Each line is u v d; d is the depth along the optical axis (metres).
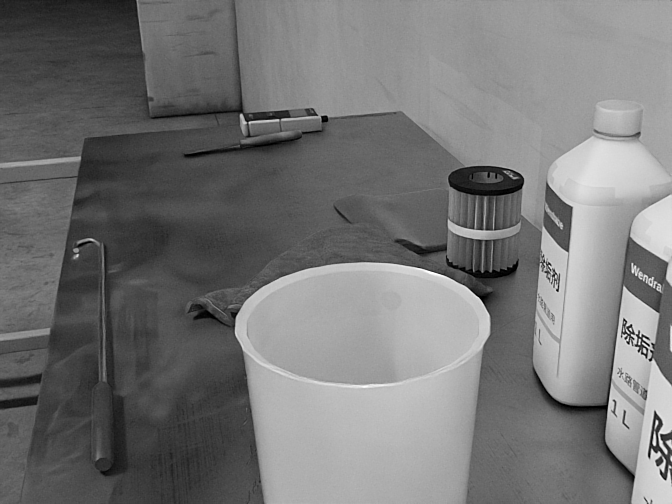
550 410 0.668
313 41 2.516
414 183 1.158
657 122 0.827
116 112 4.899
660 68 0.812
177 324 0.811
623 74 0.877
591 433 0.639
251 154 1.296
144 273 0.917
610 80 0.903
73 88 5.487
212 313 0.808
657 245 0.526
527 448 0.625
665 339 0.404
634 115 0.597
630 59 0.861
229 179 1.192
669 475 0.409
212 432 0.653
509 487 0.586
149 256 0.958
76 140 4.396
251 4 3.887
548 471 0.600
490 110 1.238
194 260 0.945
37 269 2.954
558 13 1.000
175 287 0.884
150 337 0.789
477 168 0.907
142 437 0.649
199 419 0.669
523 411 0.667
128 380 0.723
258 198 1.120
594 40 0.926
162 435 0.651
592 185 0.598
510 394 0.689
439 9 1.404
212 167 1.243
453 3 1.337
